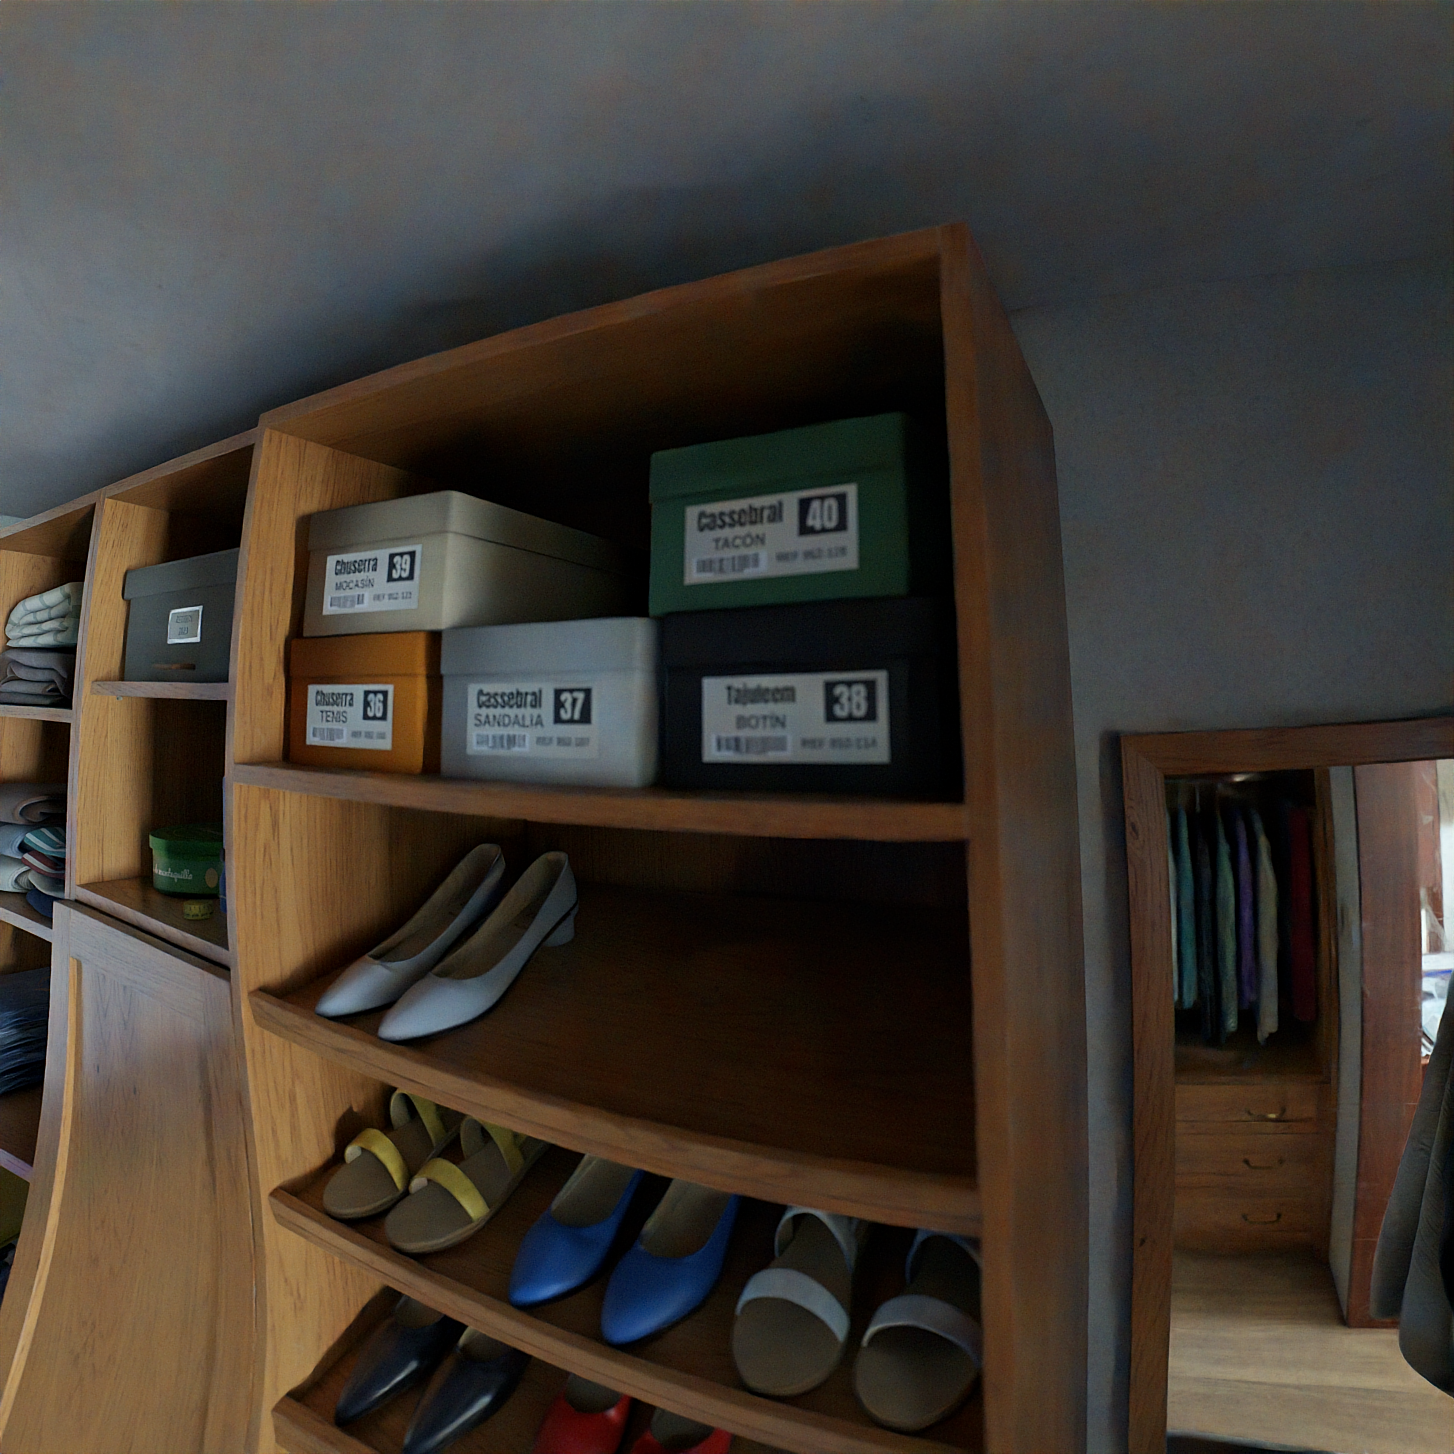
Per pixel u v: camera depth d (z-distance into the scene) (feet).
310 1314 1.717
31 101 1.276
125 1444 1.740
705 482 1.726
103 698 2.573
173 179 1.630
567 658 1.760
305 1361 1.676
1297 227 2.289
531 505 3.248
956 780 1.561
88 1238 1.960
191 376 2.790
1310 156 1.941
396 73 1.480
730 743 1.608
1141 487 2.595
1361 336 2.448
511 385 2.007
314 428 2.176
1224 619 2.445
